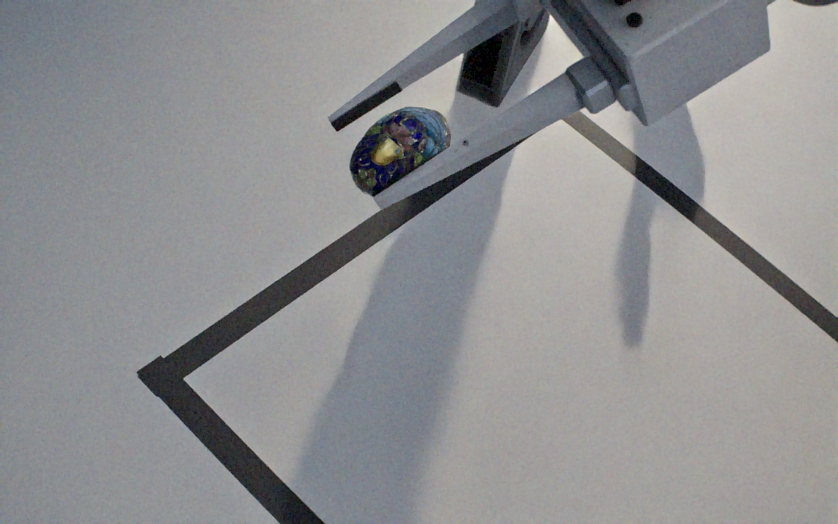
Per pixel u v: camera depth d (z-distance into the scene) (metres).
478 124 0.881
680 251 0.829
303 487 0.672
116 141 0.820
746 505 0.704
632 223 0.839
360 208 0.812
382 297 0.766
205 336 0.728
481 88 0.907
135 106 0.844
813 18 1.039
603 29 0.402
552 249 0.813
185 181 0.805
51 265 0.745
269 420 0.697
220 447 0.681
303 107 0.866
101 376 0.699
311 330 0.742
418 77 0.455
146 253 0.762
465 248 0.802
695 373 0.763
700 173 0.883
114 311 0.730
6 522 0.629
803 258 0.843
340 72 0.896
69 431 0.672
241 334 0.732
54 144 0.810
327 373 0.724
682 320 0.790
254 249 0.776
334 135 0.853
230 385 0.708
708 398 0.752
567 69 0.420
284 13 0.932
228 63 0.886
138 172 0.805
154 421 0.685
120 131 0.827
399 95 0.889
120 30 0.894
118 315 0.728
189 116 0.845
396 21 0.944
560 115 0.426
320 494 0.671
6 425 0.667
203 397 0.700
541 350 0.758
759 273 0.827
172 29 0.902
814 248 0.851
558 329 0.770
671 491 0.704
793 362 0.780
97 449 0.667
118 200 0.786
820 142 0.929
